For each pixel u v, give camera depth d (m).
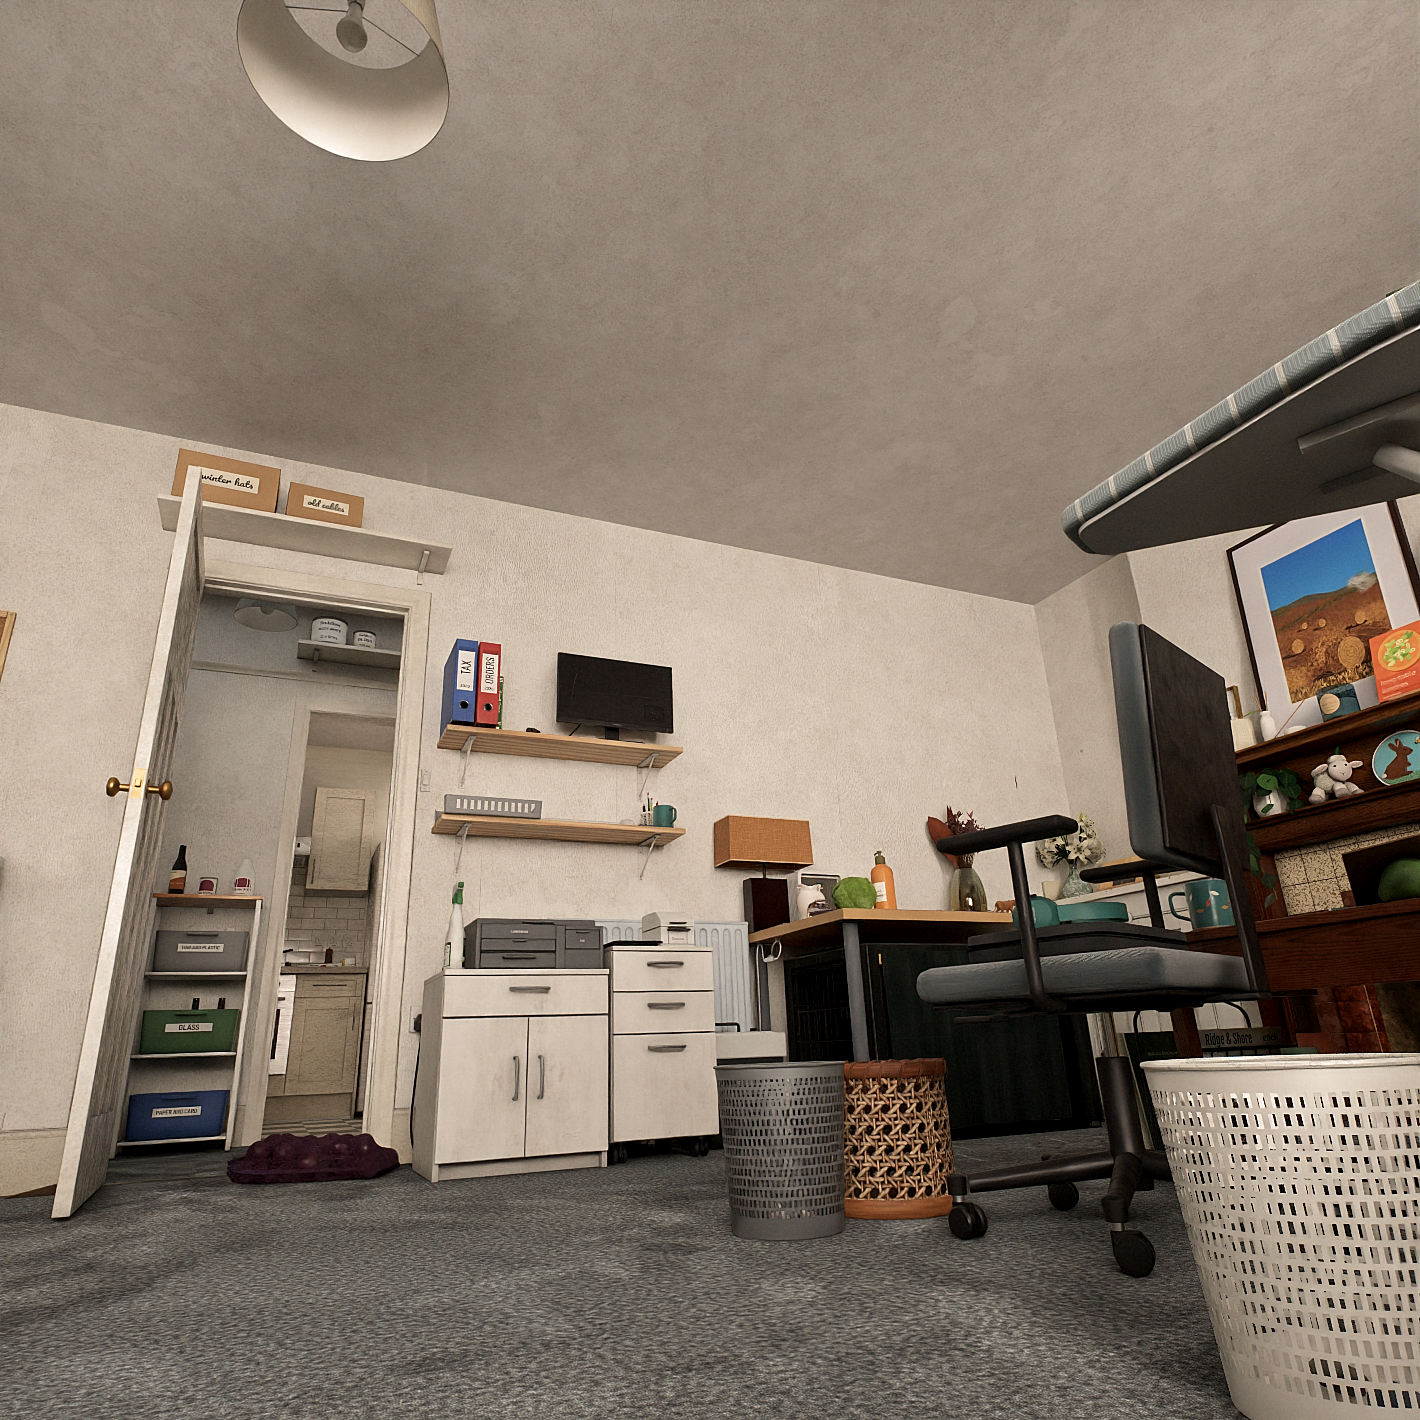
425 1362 1.014
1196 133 2.504
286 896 4.391
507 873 3.508
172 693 2.810
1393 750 3.143
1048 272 2.939
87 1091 2.181
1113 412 3.612
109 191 2.545
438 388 3.339
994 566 4.750
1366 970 1.591
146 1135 3.667
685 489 3.996
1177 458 0.976
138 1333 1.172
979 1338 1.020
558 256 2.809
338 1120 5.620
